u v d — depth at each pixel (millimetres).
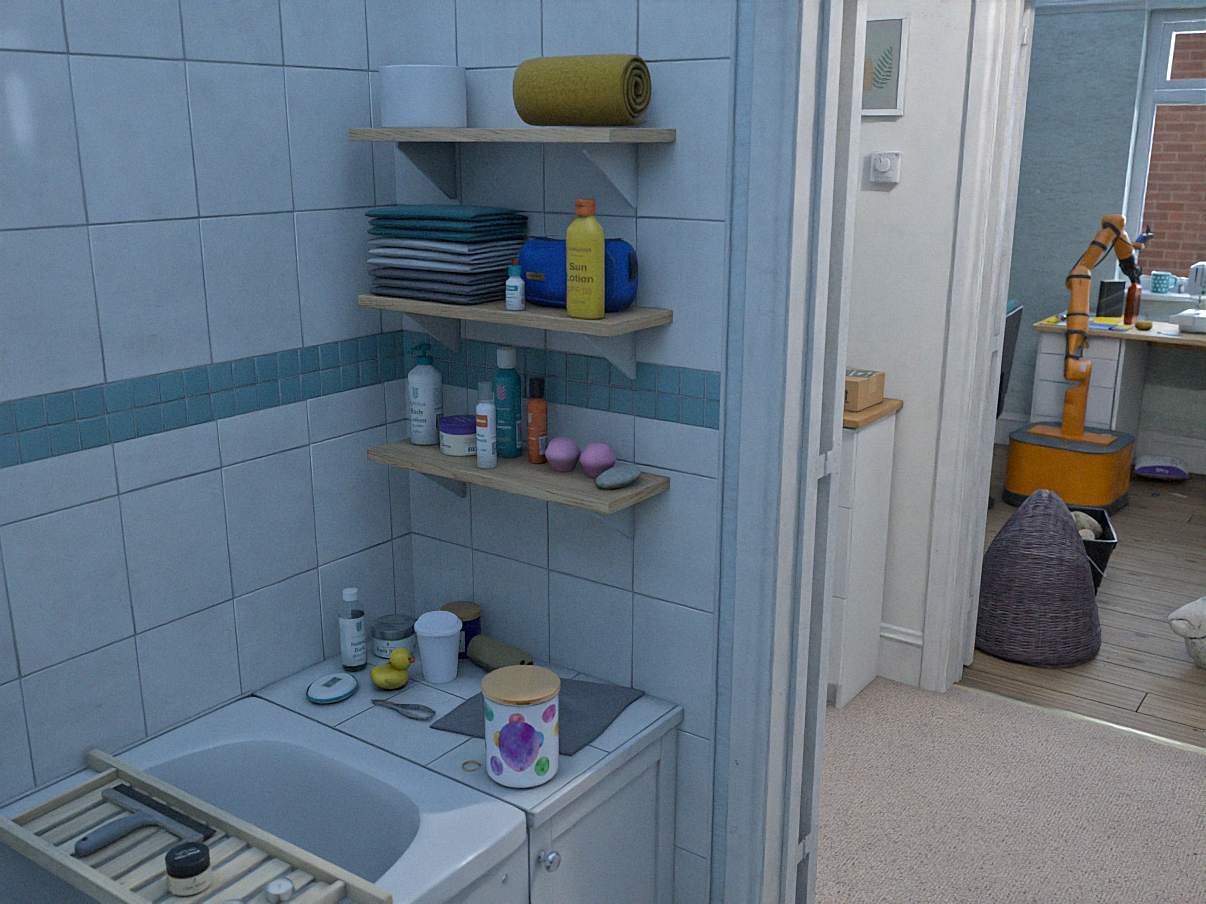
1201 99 5435
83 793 1870
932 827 2784
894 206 3227
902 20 3085
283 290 2149
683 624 2147
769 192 1846
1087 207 5735
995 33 2964
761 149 1837
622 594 2217
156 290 1937
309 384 2233
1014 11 2996
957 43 3033
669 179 1958
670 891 2291
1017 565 3632
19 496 1803
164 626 2056
